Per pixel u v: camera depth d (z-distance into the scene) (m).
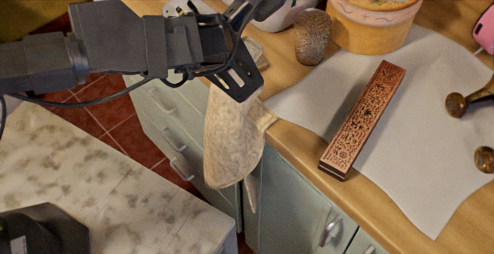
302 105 0.781
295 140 0.744
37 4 1.948
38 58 0.380
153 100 1.172
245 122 0.779
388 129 0.754
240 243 1.574
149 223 0.733
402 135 0.748
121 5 0.400
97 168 0.787
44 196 0.759
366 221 0.672
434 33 0.865
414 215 0.673
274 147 0.769
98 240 0.719
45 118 0.843
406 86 0.801
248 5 0.494
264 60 0.819
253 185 0.966
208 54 0.474
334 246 0.891
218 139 0.760
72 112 1.870
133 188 0.766
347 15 0.777
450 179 0.705
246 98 0.543
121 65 0.402
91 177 0.778
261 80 0.537
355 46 0.824
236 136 0.742
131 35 0.404
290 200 0.926
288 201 0.939
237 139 0.747
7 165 0.791
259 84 0.538
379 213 0.676
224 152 0.773
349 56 0.838
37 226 0.646
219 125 0.737
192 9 0.556
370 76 0.813
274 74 0.818
